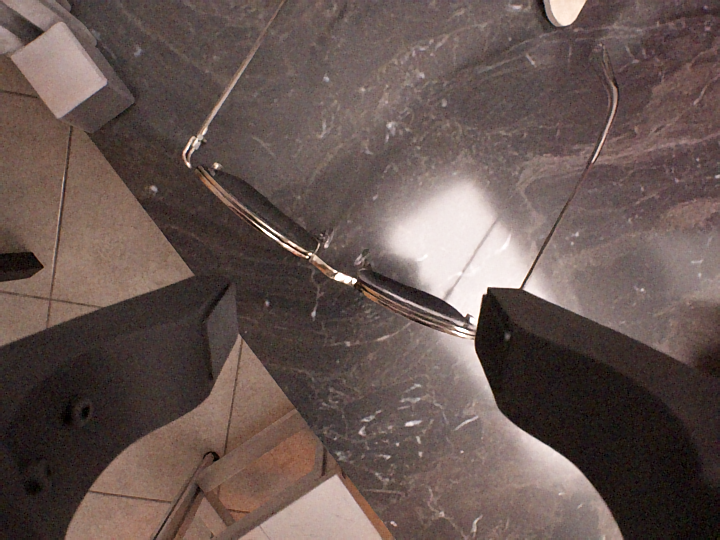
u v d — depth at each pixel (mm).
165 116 200
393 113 204
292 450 1040
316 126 203
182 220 204
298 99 202
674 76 209
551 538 225
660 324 218
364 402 214
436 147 206
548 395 80
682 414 58
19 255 930
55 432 63
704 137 212
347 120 203
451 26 202
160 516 1038
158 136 200
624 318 217
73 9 194
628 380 67
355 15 200
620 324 217
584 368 74
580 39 205
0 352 66
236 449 916
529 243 212
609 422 71
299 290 209
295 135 203
